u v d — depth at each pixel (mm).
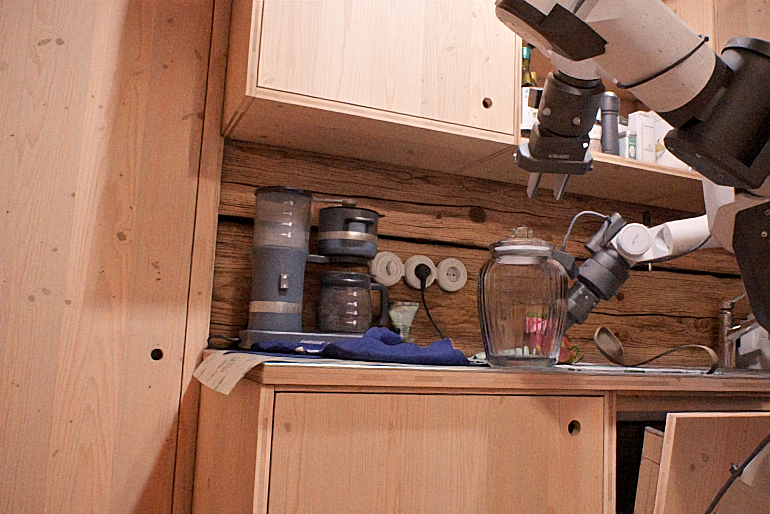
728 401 1258
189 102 1474
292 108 1297
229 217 1539
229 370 981
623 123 1720
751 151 773
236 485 984
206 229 1459
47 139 1353
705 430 1036
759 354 1979
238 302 1496
